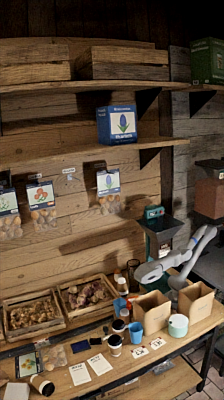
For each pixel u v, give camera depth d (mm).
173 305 1361
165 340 1147
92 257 1593
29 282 1444
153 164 1611
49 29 1128
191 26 1477
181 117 1610
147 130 1523
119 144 1223
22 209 1313
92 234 1548
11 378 956
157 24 1372
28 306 1394
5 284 1375
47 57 913
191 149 1721
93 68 1024
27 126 1209
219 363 1774
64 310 1382
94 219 1526
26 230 1354
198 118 1705
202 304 1207
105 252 1627
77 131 1333
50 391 881
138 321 1219
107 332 1201
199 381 1471
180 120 1613
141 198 1643
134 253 1739
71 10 1141
